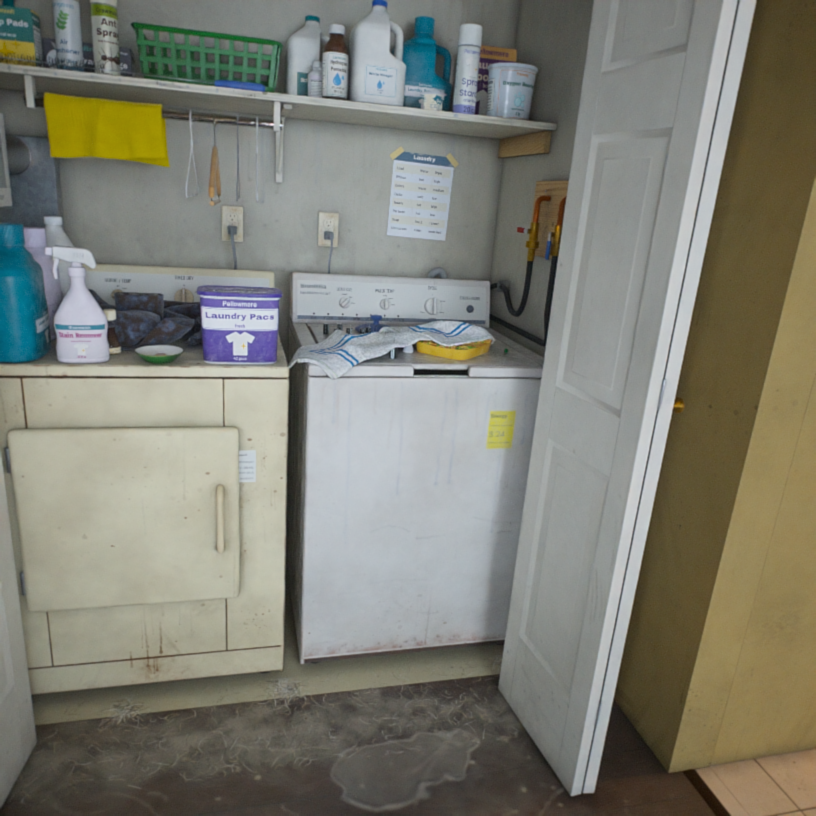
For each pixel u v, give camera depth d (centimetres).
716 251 147.9
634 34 125.1
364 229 230.9
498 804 153.4
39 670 169.0
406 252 236.9
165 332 165.1
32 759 156.2
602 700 147.9
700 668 156.5
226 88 171.3
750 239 138.1
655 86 120.0
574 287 146.6
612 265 133.9
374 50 178.8
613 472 135.5
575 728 152.1
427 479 179.7
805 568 154.2
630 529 134.4
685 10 113.3
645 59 122.3
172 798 148.9
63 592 160.2
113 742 162.5
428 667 196.8
